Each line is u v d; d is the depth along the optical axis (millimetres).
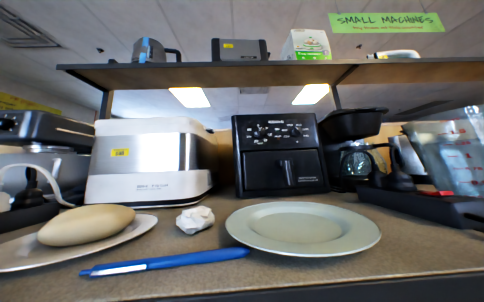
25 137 356
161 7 1344
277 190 399
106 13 1374
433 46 1980
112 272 124
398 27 1206
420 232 175
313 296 104
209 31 1606
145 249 167
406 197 232
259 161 409
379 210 258
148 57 667
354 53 2039
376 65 695
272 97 3273
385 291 106
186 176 352
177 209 326
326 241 145
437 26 1222
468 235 164
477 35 1833
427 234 170
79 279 124
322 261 132
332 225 197
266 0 1330
